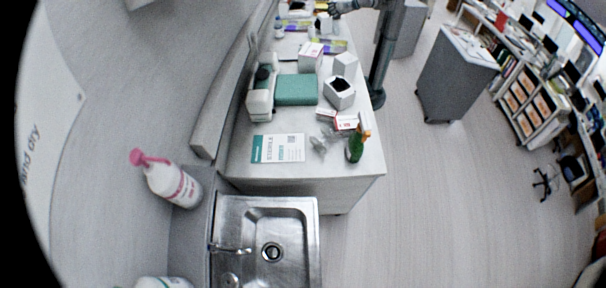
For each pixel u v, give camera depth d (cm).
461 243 120.9
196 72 49.1
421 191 152.4
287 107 84.2
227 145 68.8
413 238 127.8
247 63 92.7
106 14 13.4
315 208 61.9
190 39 43.6
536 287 62.5
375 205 145.2
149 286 13.4
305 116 81.8
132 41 22.1
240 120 78.7
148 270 18.9
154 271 20.5
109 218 14.5
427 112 189.0
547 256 82.5
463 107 170.6
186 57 42.9
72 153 9.3
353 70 90.6
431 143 182.8
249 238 58.7
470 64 127.6
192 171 40.4
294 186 73.1
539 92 143.0
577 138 144.1
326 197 89.3
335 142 72.7
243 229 56.0
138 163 20.6
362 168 69.0
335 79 82.0
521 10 358.4
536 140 151.6
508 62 192.6
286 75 89.4
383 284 106.1
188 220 33.1
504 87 203.7
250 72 97.6
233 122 75.8
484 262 105.5
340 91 79.7
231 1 67.6
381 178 159.5
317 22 117.1
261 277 54.5
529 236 108.9
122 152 21.2
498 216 131.3
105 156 16.8
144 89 27.8
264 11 107.9
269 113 75.8
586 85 162.5
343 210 121.4
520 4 352.9
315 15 142.7
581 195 108.6
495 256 106.5
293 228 67.8
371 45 284.6
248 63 94.3
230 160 67.5
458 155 174.9
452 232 128.1
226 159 67.0
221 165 62.2
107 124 17.8
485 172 162.3
